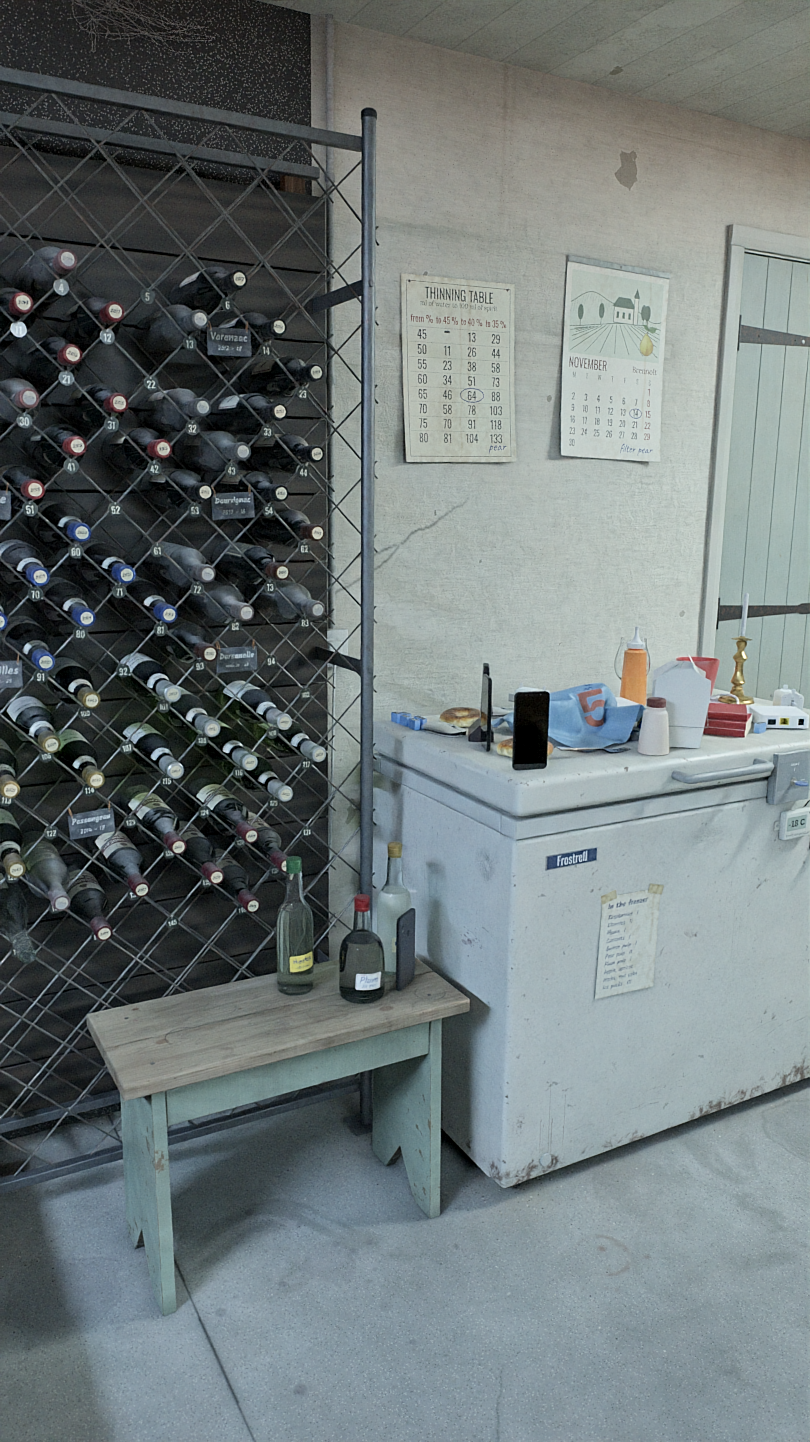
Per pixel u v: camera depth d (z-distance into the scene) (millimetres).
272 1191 2061
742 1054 2284
